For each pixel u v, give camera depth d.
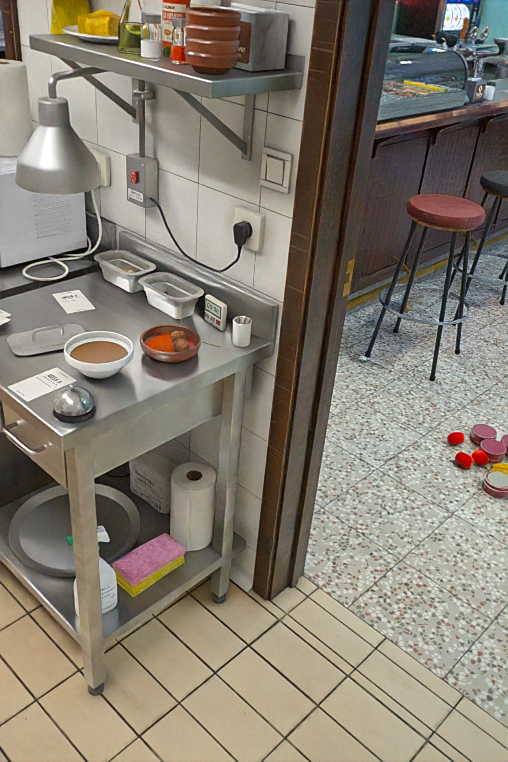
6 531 1.998
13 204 1.849
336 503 2.504
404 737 1.776
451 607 2.142
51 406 1.405
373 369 3.323
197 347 1.580
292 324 1.625
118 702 1.799
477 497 2.589
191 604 2.079
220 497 1.875
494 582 2.241
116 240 2.027
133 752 1.692
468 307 3.302
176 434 1.651
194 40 1.234
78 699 1.798
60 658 1.894
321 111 1.369
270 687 1.867
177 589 1.873
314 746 1.738
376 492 2.570
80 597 1.626
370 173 3.361
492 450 2.760
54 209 1.942
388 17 1.361
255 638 1.995
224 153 1.609
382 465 2.710
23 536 1.960
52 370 1.517
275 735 1.755
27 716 1.749
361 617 2.085
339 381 3.209
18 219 1.877
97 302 1.808
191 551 1.985
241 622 2.037
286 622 2.049
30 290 1.888
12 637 1.938
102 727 1.740
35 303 1.778
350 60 1.334
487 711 1.854
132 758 1.680
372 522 2.434
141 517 2.085
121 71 1.380
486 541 2.396
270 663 1.931
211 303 1.717
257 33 1.301
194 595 2.108
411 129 3.096
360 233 3.520
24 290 1.874
